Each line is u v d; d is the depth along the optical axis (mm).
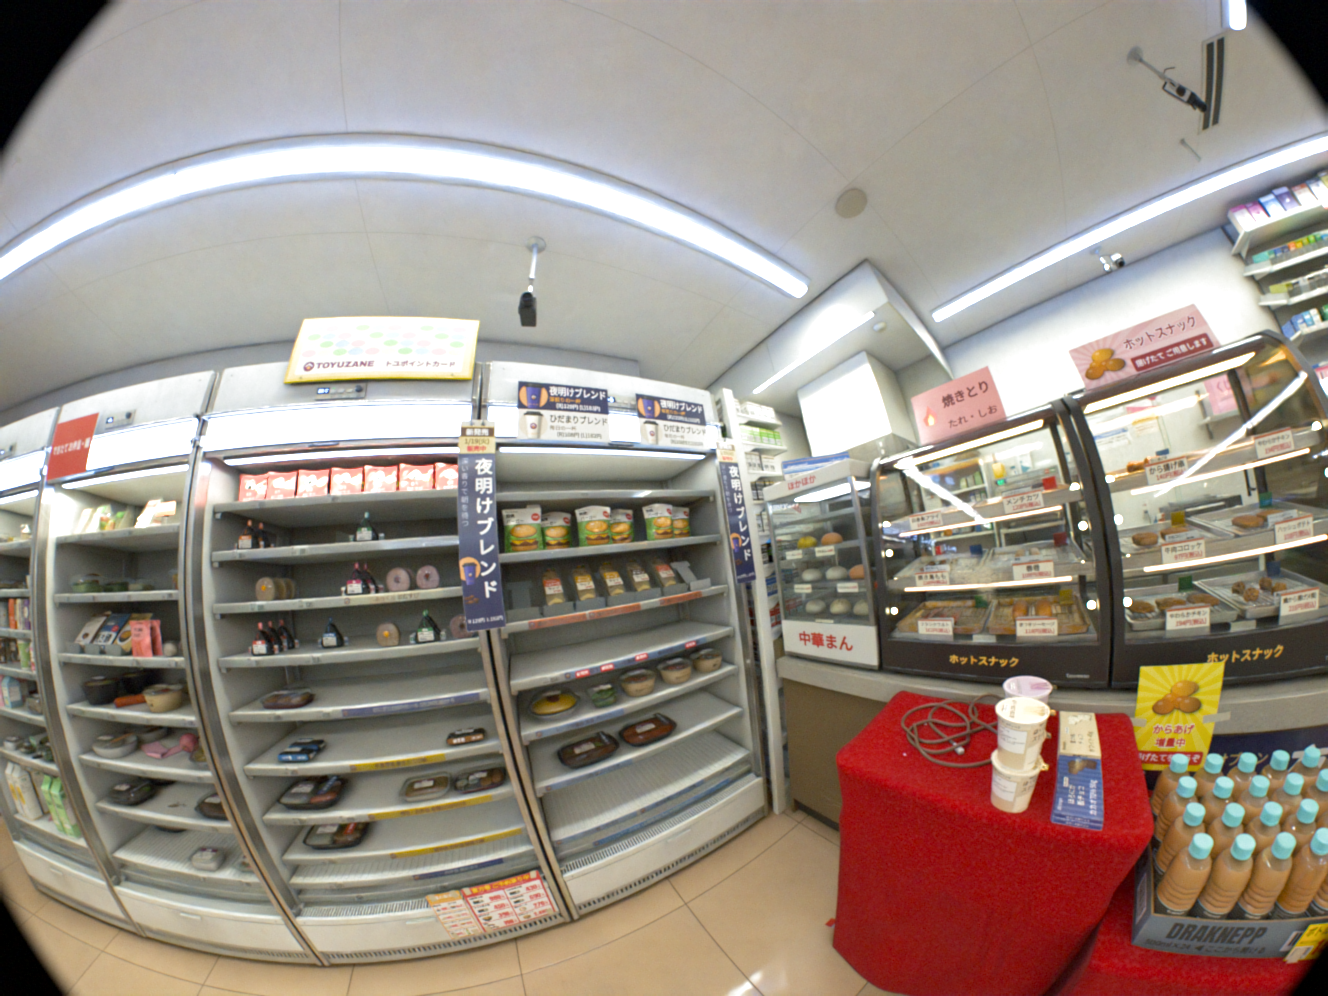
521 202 803
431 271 961
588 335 1686
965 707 538
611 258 1173
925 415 898
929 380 2124
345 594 613
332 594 812
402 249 799
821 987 318
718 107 556
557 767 869
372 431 633
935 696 625
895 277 1307
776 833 964
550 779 800
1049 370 1295
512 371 866
